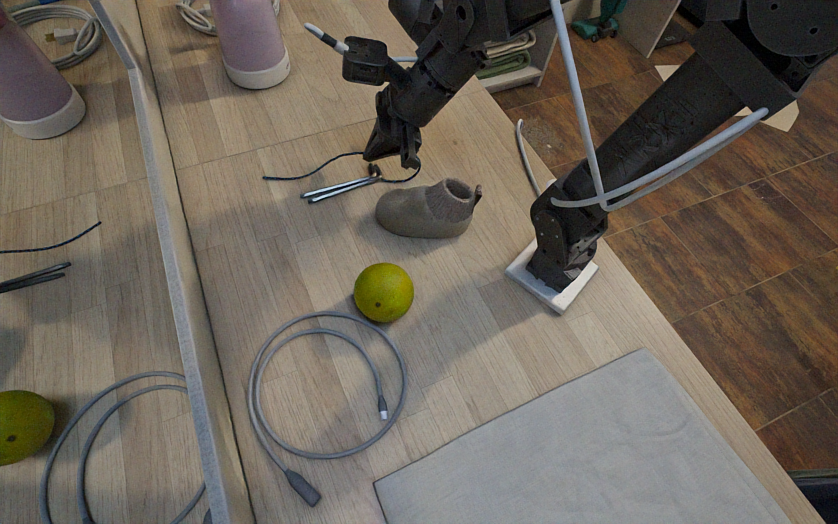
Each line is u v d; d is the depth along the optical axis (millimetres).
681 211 1798
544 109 2084
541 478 438
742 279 1642
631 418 471
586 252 498
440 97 484
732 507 430
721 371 1456
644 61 2307
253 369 481
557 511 423
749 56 253
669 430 466
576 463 446
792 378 1453
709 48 267
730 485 440
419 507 411
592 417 470
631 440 460
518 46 1983
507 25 365
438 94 480
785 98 249
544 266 518
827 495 914
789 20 224
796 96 246
